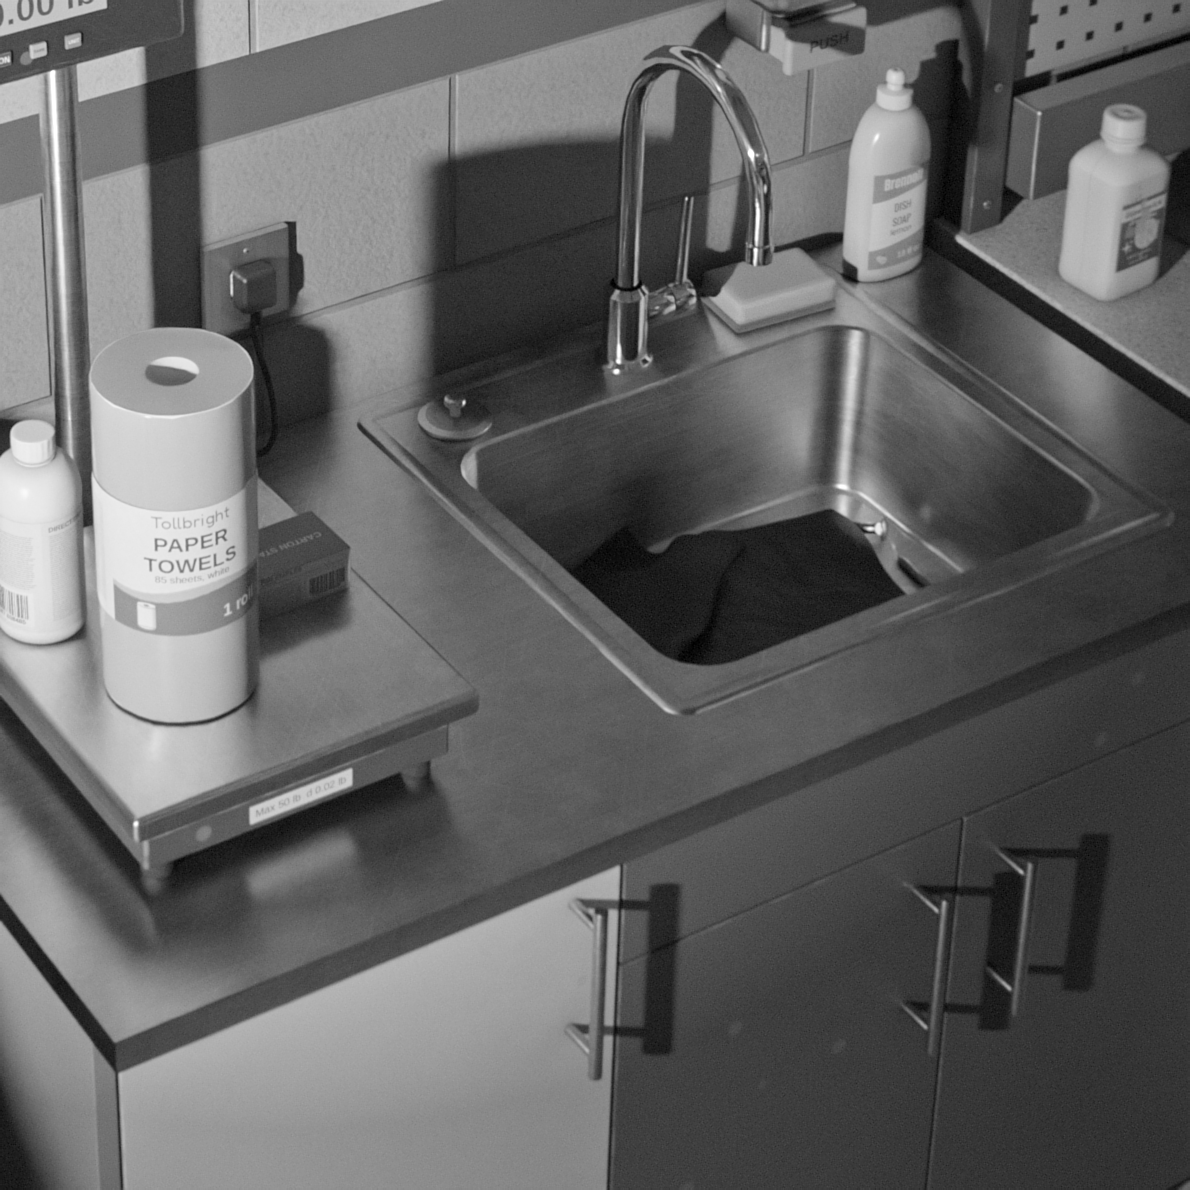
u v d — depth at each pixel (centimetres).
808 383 336.0
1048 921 311.8
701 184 335.8
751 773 277.0
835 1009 301.0
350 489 312.0
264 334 315.4
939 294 339.5
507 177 322.6
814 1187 310.1
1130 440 317.1
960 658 289.5
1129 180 333.5
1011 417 320.2
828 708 284.0
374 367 323.9
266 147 306.7
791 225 344.4
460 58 313.8
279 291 312.8
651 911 282.9
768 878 288.9
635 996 286.3
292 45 303.5
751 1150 303.1
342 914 263.3
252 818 268.3
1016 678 288.2
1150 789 311.5
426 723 271.2
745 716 283.3
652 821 272.2
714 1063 295.4
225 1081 265.3
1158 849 315.9
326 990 266.9
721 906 287.2
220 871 267.7
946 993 308.6
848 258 341.3
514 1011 279.3
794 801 286.5
